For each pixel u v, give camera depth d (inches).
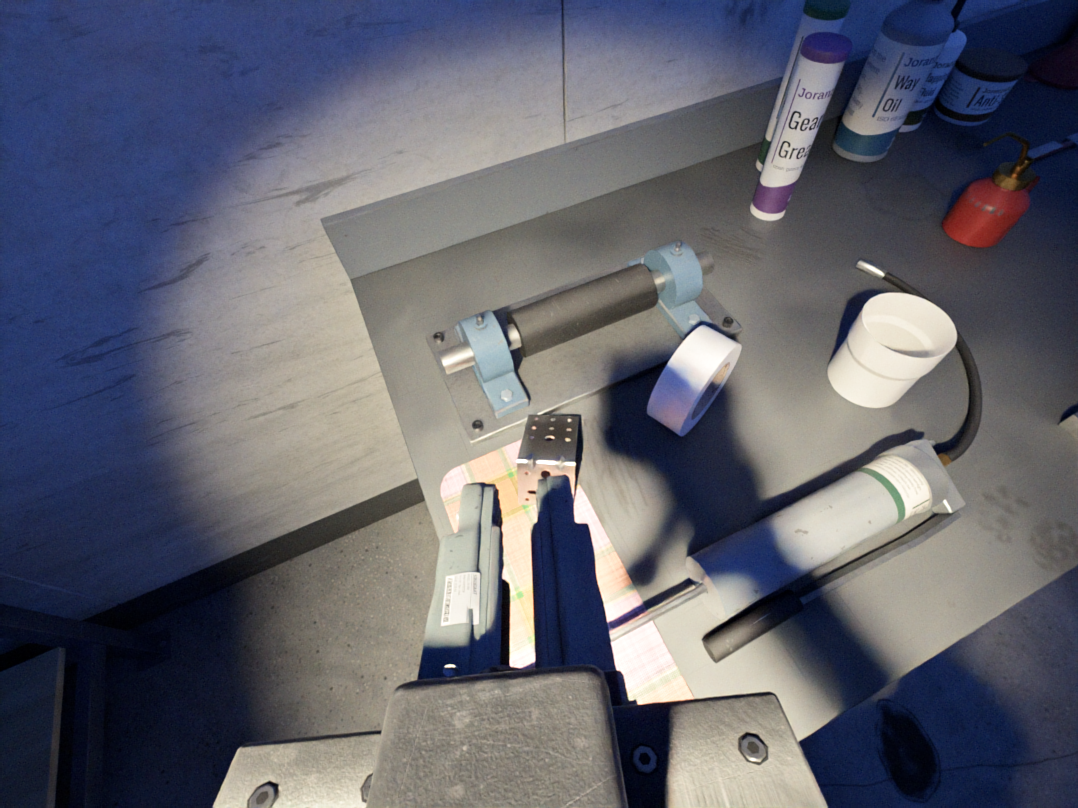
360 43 22.97
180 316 29.14
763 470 22.34
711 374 19.86
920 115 34.90
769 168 29.08
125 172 22.86
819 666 18.13
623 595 19.65
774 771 3.15
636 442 23.37
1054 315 26.34
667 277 25.10
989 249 29.18
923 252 29.28
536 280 29.45
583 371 25.14
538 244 31.15
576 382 24.80
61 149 21.31
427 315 28.32
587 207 32.90
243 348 32.60
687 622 19.11
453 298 28.95
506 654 5.34
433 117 26.79
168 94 21.44
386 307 28.80
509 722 2.67
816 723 17.21
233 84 22.13
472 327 22.74
